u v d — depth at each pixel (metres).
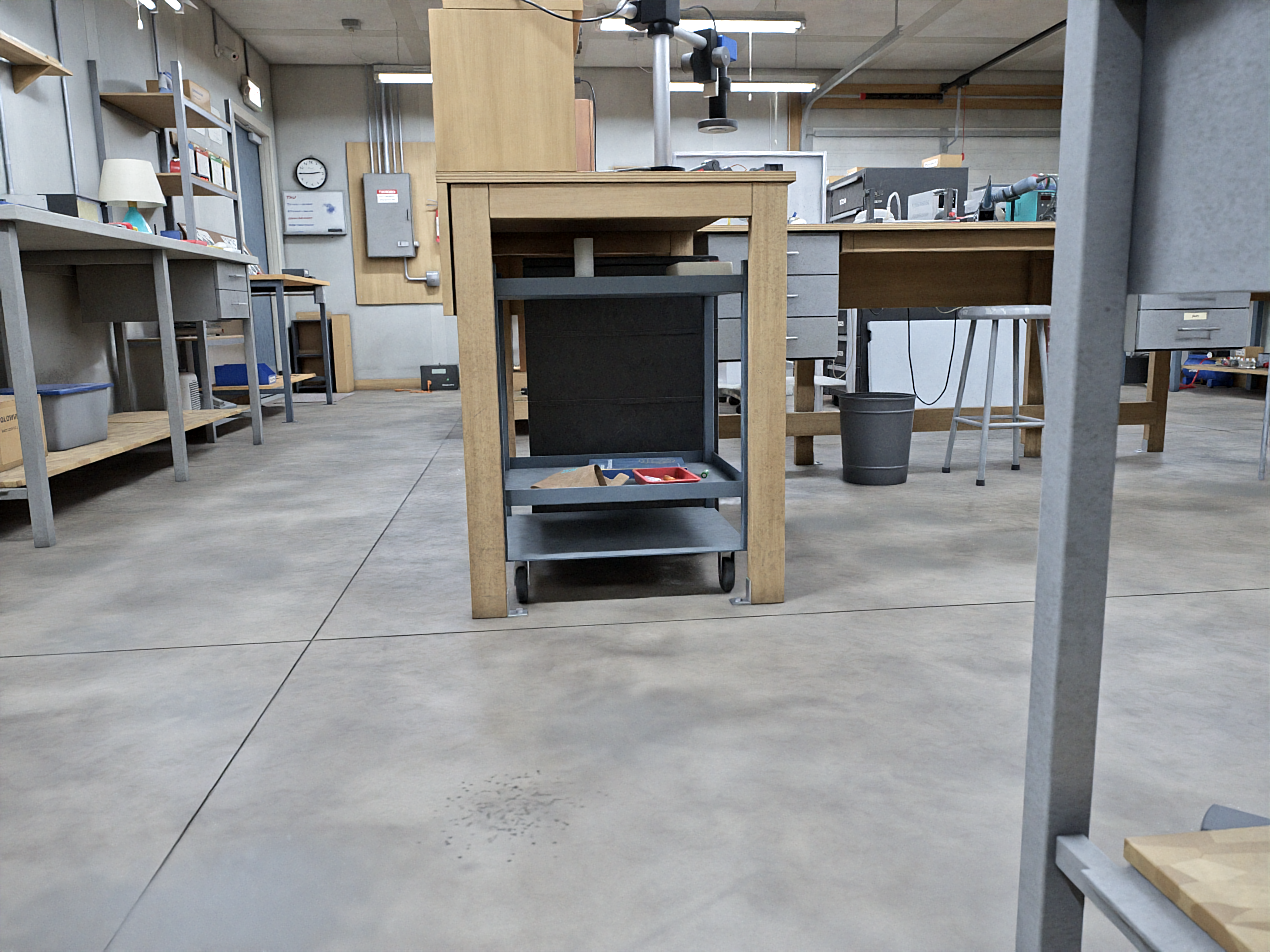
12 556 2.482
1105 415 0.731
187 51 5.696
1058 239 0.737
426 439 4.705
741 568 2.229
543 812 1.151
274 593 2.098
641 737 1.350
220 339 4.879
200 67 5.918
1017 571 2.158
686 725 1.386
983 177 8.282
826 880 1.003
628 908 0.962
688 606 1.948
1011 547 2.374
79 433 3.258
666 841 1.083
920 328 5.226
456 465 3.861
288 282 5.953
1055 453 0.752
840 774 1.231
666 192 1.791
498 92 1.724
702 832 1.100
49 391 3.095
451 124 1.725
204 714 1.458
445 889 1.000
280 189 7.723
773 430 1.893
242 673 1.625
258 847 1.087
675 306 2.417
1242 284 0.609
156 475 3.755
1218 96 0.624
